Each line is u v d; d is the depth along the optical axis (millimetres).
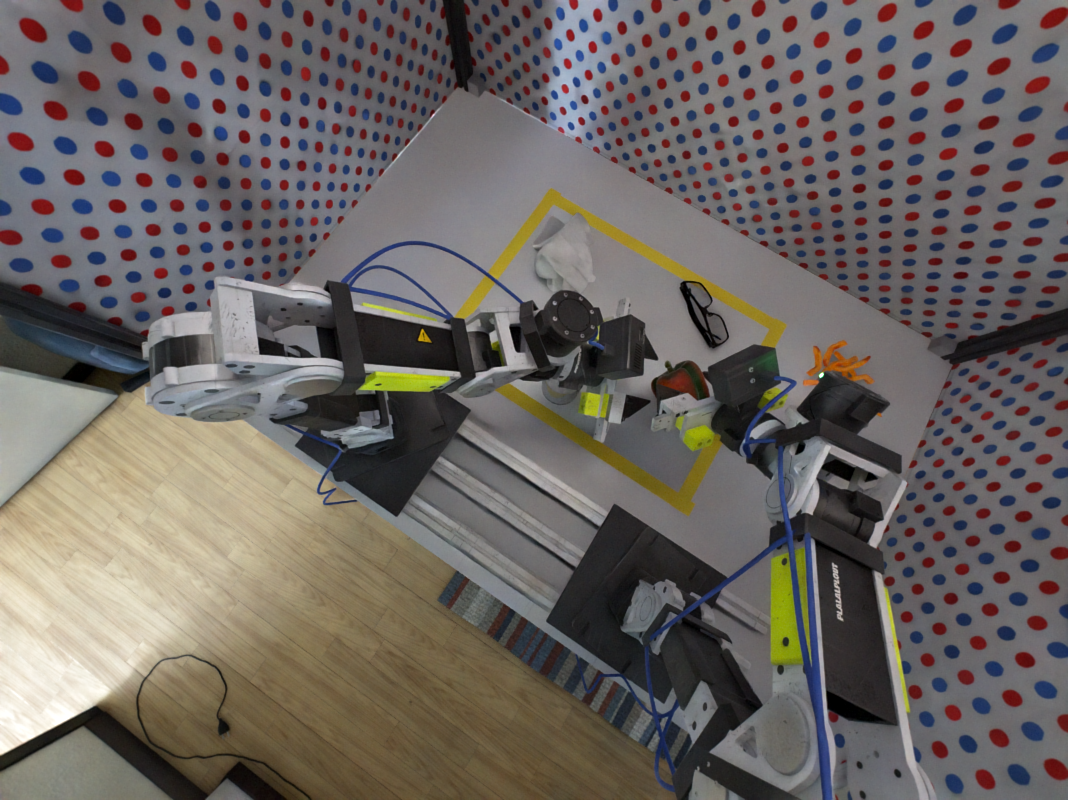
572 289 766
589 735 1397
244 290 271
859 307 796
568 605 635
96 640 1423
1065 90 429
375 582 1485
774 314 788
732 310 788
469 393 444
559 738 1393
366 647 1439
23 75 372
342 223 808
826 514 325
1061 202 507
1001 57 435
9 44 356
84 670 1403
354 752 1370
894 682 257
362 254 795
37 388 1351
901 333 786
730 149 689
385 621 1458
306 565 1491
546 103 823
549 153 855
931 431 732
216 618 1447
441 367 394
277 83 564
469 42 803
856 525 323
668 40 601
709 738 305
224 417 318
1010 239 572
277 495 1541
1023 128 471
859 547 310
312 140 657
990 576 520
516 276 793
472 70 855
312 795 1342
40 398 1378
